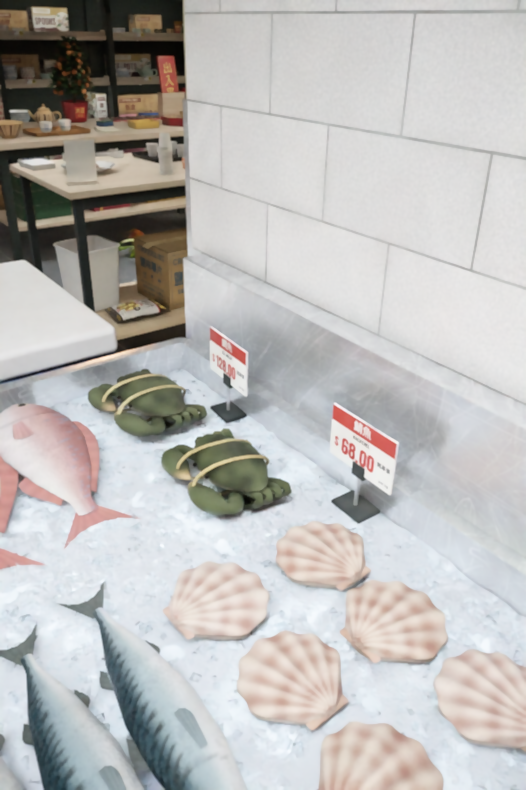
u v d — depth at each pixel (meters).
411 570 0.622
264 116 0.756
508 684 0.491
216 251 0.918
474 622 0.569
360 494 0.720
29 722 0.466
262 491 0.681
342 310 0.739
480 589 0.604
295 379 0.790
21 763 0.453
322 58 0.659
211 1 0.776
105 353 1.094
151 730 0.447
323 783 0.428
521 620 0.571
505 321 0.572
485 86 0.527
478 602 0.587
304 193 0.737
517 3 0.488
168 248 2.696
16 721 0.480
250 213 0.829
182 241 2.788
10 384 0.842
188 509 0.696
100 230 4.692
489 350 0.594
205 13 0.791
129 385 0.836
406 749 0.448
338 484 0.742
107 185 2.269
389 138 0.619
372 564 0.629
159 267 2.736
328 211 0.713
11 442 0.748
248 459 0.703
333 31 0.638
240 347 0.796
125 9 5.839
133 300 2.709
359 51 0.619
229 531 0.664
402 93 0.593
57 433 0.760
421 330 0.653
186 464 0.720
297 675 0.495
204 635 0.538
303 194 0.738
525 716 0.470
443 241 0.601
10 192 3.652
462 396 0.591
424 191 0.603
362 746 0.449
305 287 0.781
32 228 2.678
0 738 0.457
